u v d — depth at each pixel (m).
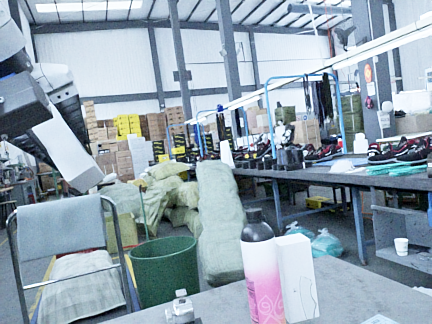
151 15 21.744
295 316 0.565
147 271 1.850
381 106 5.620
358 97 8.002
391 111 5.700
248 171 3.665
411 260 1.884
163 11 21.295
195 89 23.150
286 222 4.113
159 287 1.850
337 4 22.301
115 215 1.755
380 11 5.604
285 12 23.142
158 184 4.921
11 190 7.212
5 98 0.326
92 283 1.924
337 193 5.489
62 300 1.847
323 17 24.682
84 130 0.471
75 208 1.664
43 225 1.610
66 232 1.649
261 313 0.496
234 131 11.309
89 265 2.057
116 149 9.348
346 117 8.397
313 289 0.571
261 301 0.494
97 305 1.892
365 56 2.987
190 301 0.579
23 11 17.989
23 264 3.861
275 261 0.501
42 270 3.534
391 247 2.118
